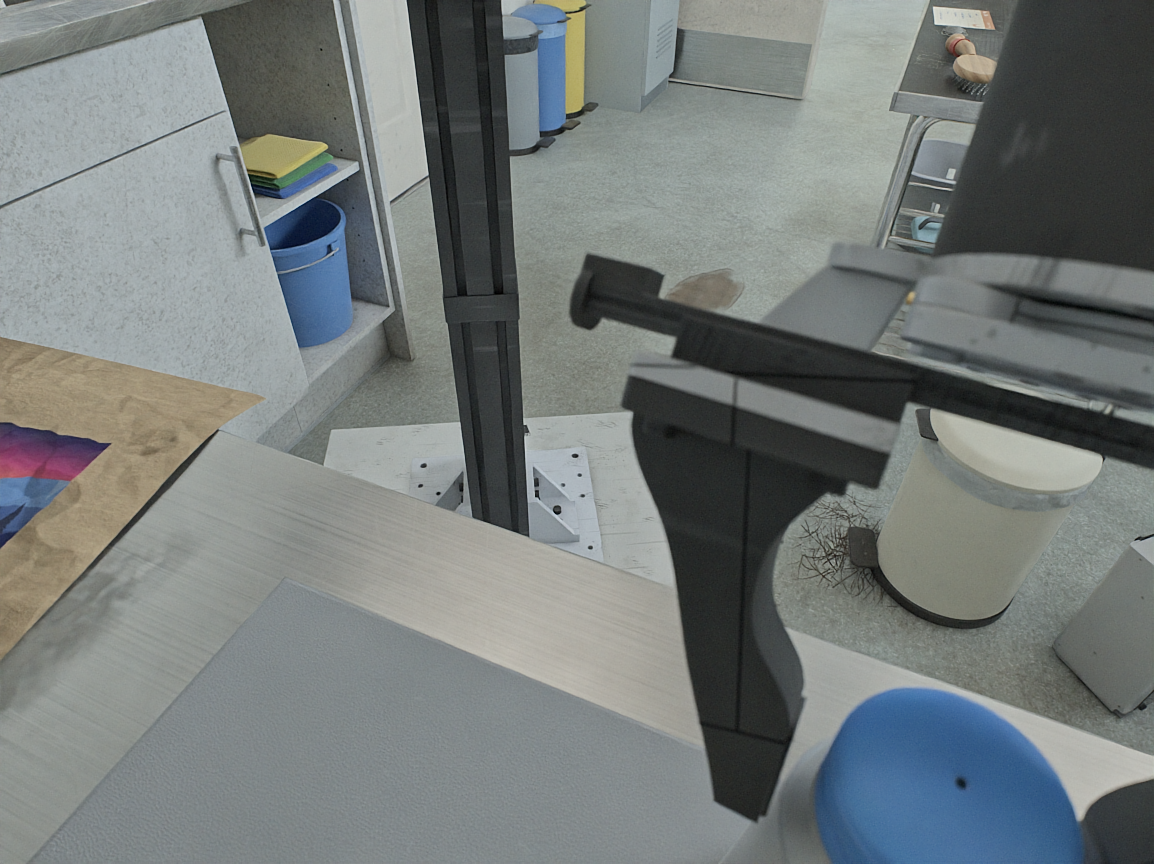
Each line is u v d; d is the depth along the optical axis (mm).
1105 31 96
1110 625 1167
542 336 1987
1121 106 93
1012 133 106
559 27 2813
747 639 129
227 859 209
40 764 232
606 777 227
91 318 1062
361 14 2206
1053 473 1087
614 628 271
